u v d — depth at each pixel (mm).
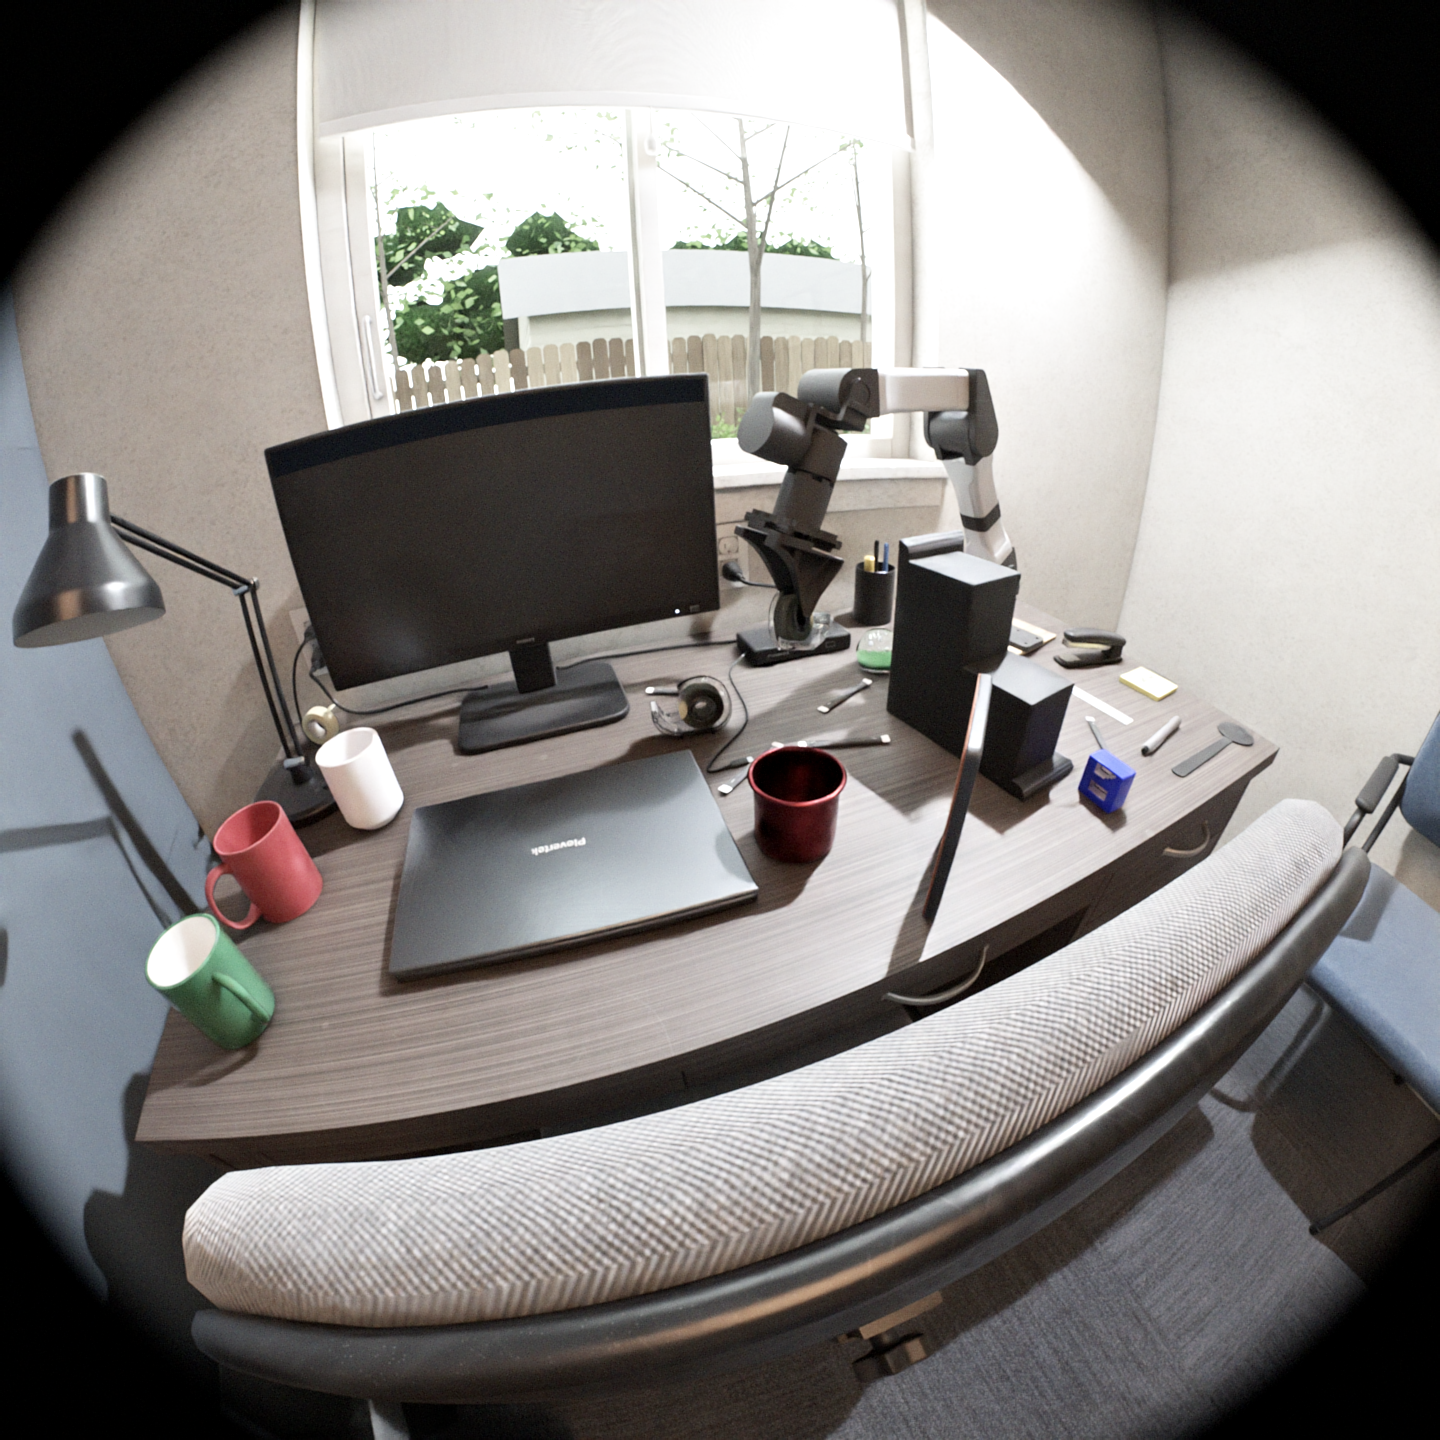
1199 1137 728
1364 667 763
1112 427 1070
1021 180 705
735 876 483
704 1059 382
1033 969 109
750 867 521
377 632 640
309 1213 62
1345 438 672
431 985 408
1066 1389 424
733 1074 585
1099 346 947
